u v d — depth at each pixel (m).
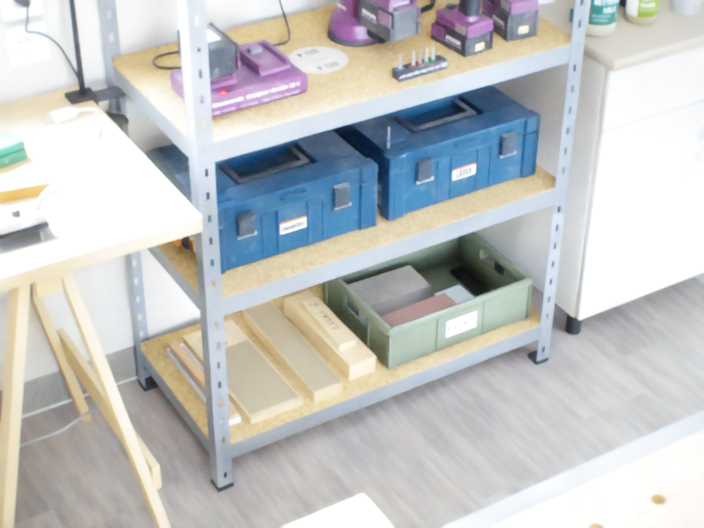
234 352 3.084
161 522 2.695
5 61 2.642
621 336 3.372
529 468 2.972
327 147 2.821
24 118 2.618
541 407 3.143
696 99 3.072
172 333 3.173
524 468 2.971
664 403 3.158
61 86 2.734
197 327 3.193
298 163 2.769
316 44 2.787
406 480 2.938
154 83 2.635
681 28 2.984
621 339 3.361
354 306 3.162
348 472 2.958
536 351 3.300
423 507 2.870
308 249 2.785
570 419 3.109
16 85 2.680
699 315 3.447
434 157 2.852
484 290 3.294
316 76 2.664
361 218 2.819
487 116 2.939
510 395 3.179
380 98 2.600
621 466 1.667
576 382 3.220
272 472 2.956
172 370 3.058
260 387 2.981
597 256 3.165
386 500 2.886
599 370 3.259
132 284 3.019
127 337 3.148
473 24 2.710
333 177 2.731
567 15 3.038
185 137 2.463
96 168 2.272
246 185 2.691
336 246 2.795
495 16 2.816
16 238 2.261
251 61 2.568
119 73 2.683
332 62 2.714
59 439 3.041
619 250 3.198
